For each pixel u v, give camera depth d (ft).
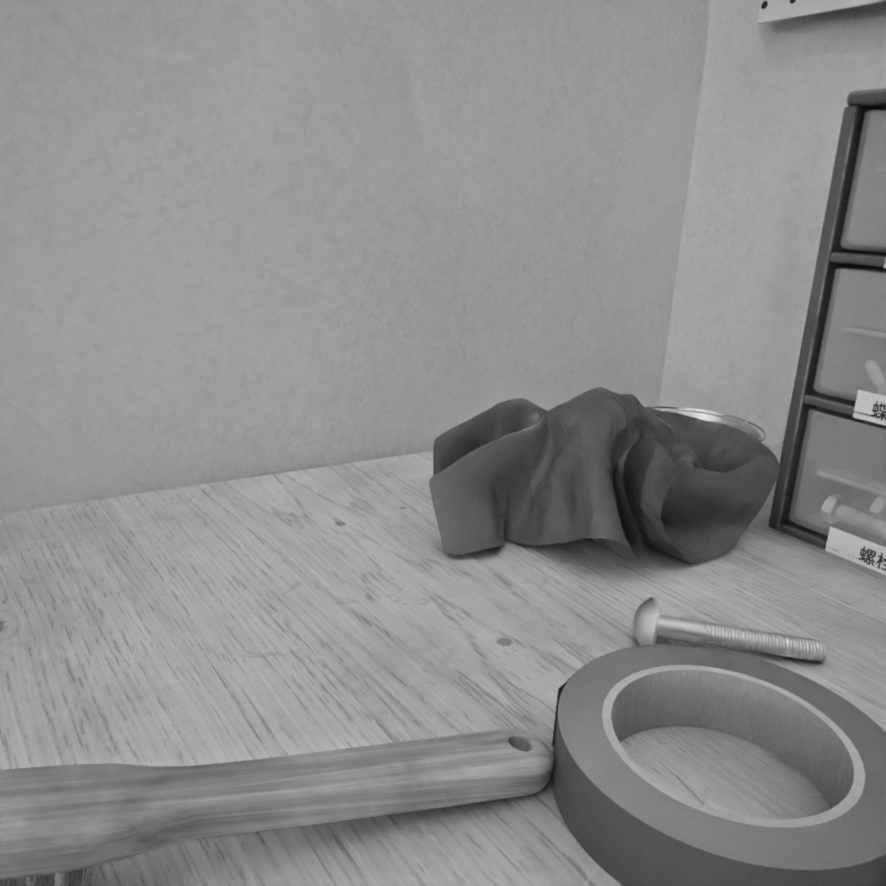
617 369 2.481
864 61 1.957
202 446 1.806
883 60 1.919
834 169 1.472
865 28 1.946
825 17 2.024
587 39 2.088
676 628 1.161
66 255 1.551
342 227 1.851
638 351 2.512
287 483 1.782
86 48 1.477
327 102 1.753
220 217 1.692
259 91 1.667
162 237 1.639
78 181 1.528
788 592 1.389
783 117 2.151
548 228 2.184
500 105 1.996
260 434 1.877
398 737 0.959
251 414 1.851
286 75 1.689
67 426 1.636
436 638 1.181
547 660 1.139
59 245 1.539
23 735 0.927
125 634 1.147
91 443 1.671
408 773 0.798
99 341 1.626
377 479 1.838
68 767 0.705
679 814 0.745
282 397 1.883
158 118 1.575
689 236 2.454
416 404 2.099
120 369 1.663
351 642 1.158
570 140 2.145
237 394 1.819
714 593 1.370
